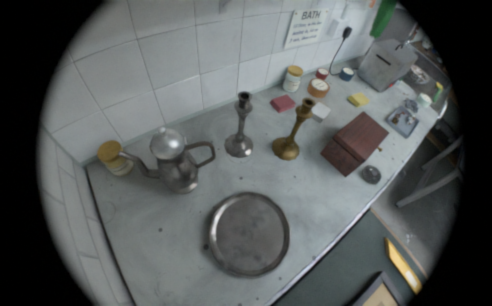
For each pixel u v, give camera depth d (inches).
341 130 23.42
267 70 29.59
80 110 16.49
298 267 18.75
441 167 77.77
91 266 13.28
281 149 25.68
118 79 16.92
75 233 13.63
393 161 28.10
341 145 23.33
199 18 17.30
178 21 16.34
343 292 17.78
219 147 25.36
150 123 23.53
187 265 17.62
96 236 17.00
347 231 22.19
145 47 16.33
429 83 46.63
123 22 13.52
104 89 16.70
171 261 17.59
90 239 15.58
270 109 30.51
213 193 21.87
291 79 31.71
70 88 14.36
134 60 16.58
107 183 20.73
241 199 21.30
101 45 13.72
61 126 16.09
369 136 23.58
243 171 23.88
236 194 21.14
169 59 18.78
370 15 34.09
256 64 27.11
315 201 22.93
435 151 82.91
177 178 17.80
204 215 20.42
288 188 23.41
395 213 62.25
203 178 22.70
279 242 19.35
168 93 21.89
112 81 16.67
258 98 31.56
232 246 18.60
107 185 20.61
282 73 32.57
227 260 17.86
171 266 17.36
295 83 31.59
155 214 19.76
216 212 19.87
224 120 28.03
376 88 37.51
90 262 13.48
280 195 22.78
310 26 26.61
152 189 21.17
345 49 39.11
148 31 15.41
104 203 19.49
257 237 19.36
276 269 17.59
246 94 18.96
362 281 18.49
